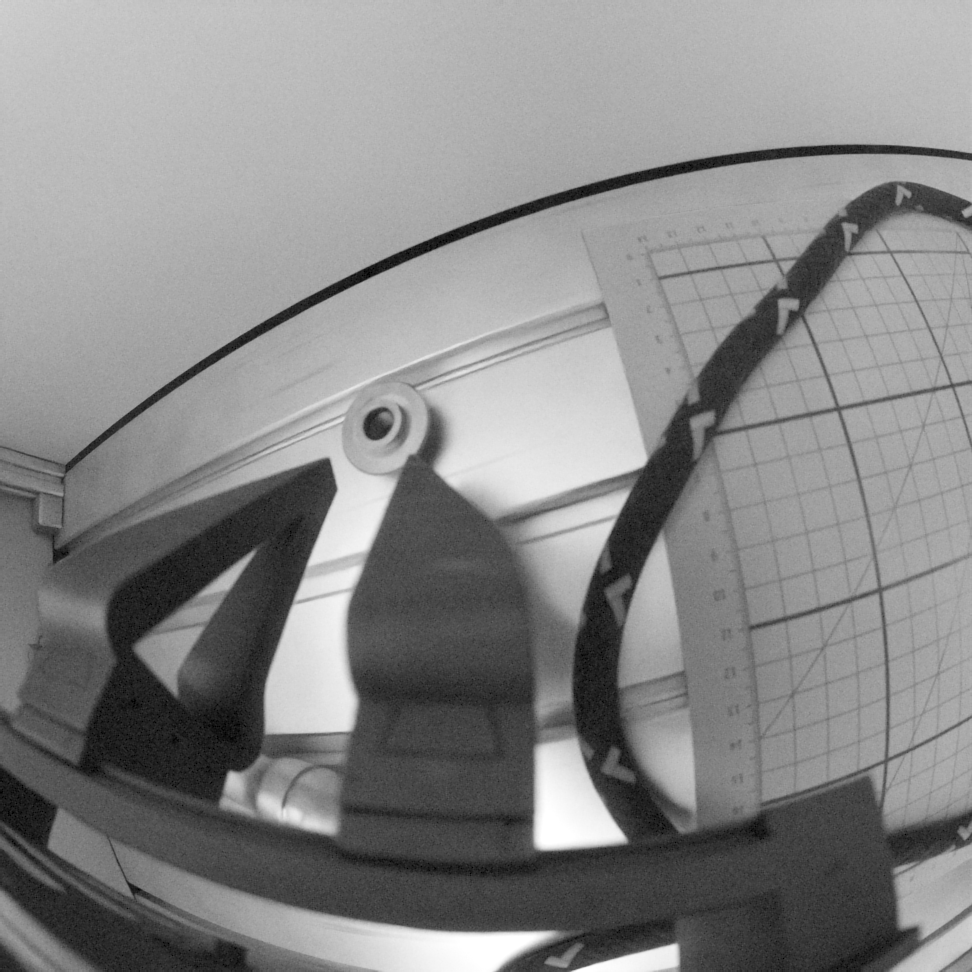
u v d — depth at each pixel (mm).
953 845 55
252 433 164
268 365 168
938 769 74
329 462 119
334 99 92
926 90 69
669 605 114
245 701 81
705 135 121
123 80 57
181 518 75
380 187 128
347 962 114
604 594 108
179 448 177
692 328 122
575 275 138
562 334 148
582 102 107
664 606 114
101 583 51
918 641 87
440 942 109
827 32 64
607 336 131
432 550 61
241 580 96
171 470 176
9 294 96
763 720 98
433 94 98
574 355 133
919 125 90
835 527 101
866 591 95
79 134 64
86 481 202
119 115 66
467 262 150
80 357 145
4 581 166
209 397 176
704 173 131
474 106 105
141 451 187
